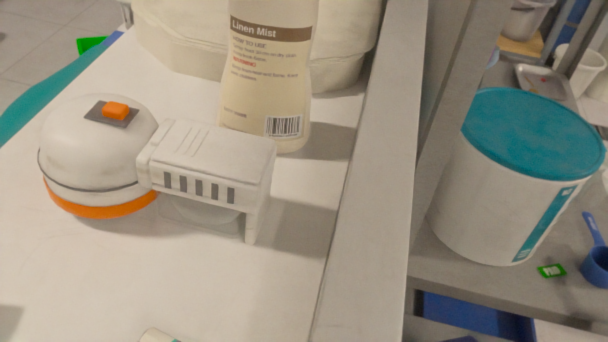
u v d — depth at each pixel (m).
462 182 0.822
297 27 0.313
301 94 0.347
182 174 0.278
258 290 0.288
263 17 0.307
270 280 0.294
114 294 0.274
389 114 0.352
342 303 0.234
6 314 0.259
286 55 0.324
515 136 0.791
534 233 0.829
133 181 0.290
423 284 0.854
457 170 0.827
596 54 3.037
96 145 0.275
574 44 1.384
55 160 0.278
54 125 0.282
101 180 0.281
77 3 3.243
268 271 0.298
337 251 0.257
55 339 0.252
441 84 0.648
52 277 0.277
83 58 1.160
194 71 0.434
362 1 0.520
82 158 0.274
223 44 0.421
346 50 0.440
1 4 3.114
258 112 0.349
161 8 0.454
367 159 0.313
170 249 0.301
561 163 0.754
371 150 0.320
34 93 1.041
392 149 0.323
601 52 3.057
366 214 0.278
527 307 0.836
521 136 0.793
